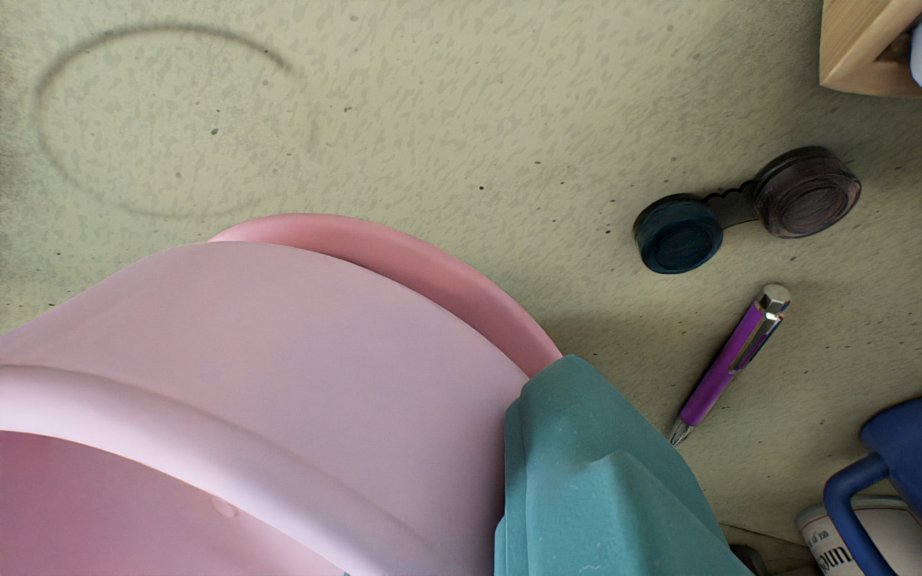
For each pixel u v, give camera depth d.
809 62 0.168
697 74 0.169
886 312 0.255
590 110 0.176
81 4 0.148
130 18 0.150
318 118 0.173
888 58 0.132
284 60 0.160
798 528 0.432
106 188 0.188
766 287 0.235
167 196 0.191
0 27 0.152
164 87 0.164
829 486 0.314
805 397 0.305
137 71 0.160
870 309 0.253
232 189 0.190
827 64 0.134
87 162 0.180
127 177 0.185
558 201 0.201
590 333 0.256
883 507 0.391
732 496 0.397
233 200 0.193
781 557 0.490
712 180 0.197
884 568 0.289
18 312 0.228
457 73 0.165
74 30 0.152
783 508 0.415
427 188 0.194
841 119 0.183
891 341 0.271
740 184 0.199
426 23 0.154
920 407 0.302
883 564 0.290
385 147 0.181
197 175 0.186
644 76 0.168
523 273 0.226
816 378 0.292
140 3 0.148
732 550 0.477
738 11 0.156
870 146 0.191
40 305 0.226
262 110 0.170
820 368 0.286
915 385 0.299
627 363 0.275
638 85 0.170
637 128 0.181
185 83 0.163
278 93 0.167
